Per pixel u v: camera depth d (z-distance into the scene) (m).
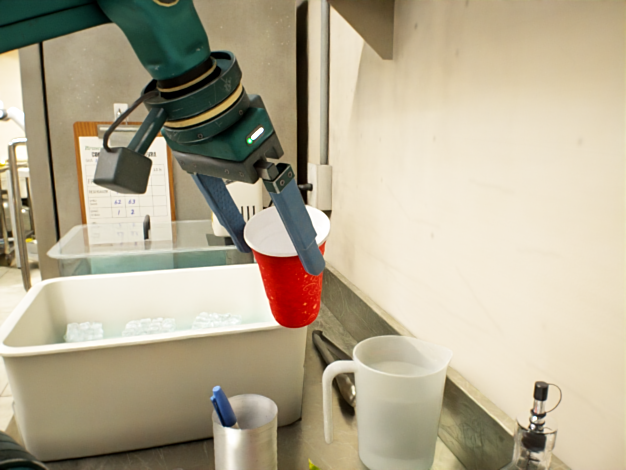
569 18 0.479
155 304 0.926
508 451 0.560
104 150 0.302
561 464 0.498
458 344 0.713
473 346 0.677
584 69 0.466
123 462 0.655
